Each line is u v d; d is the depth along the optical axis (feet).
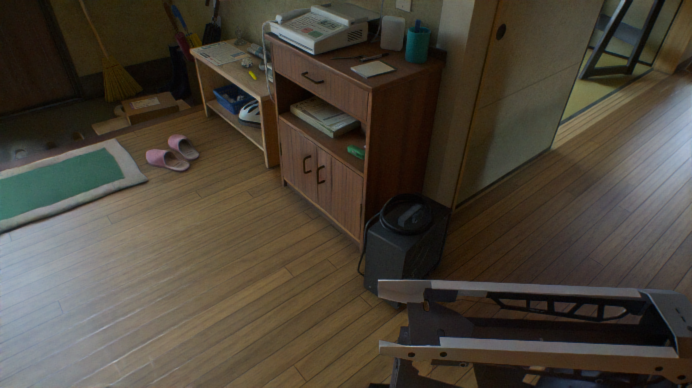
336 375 4.503
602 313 3.155
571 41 6.424
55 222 6.233
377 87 4.350
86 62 10.109
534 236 6.223
